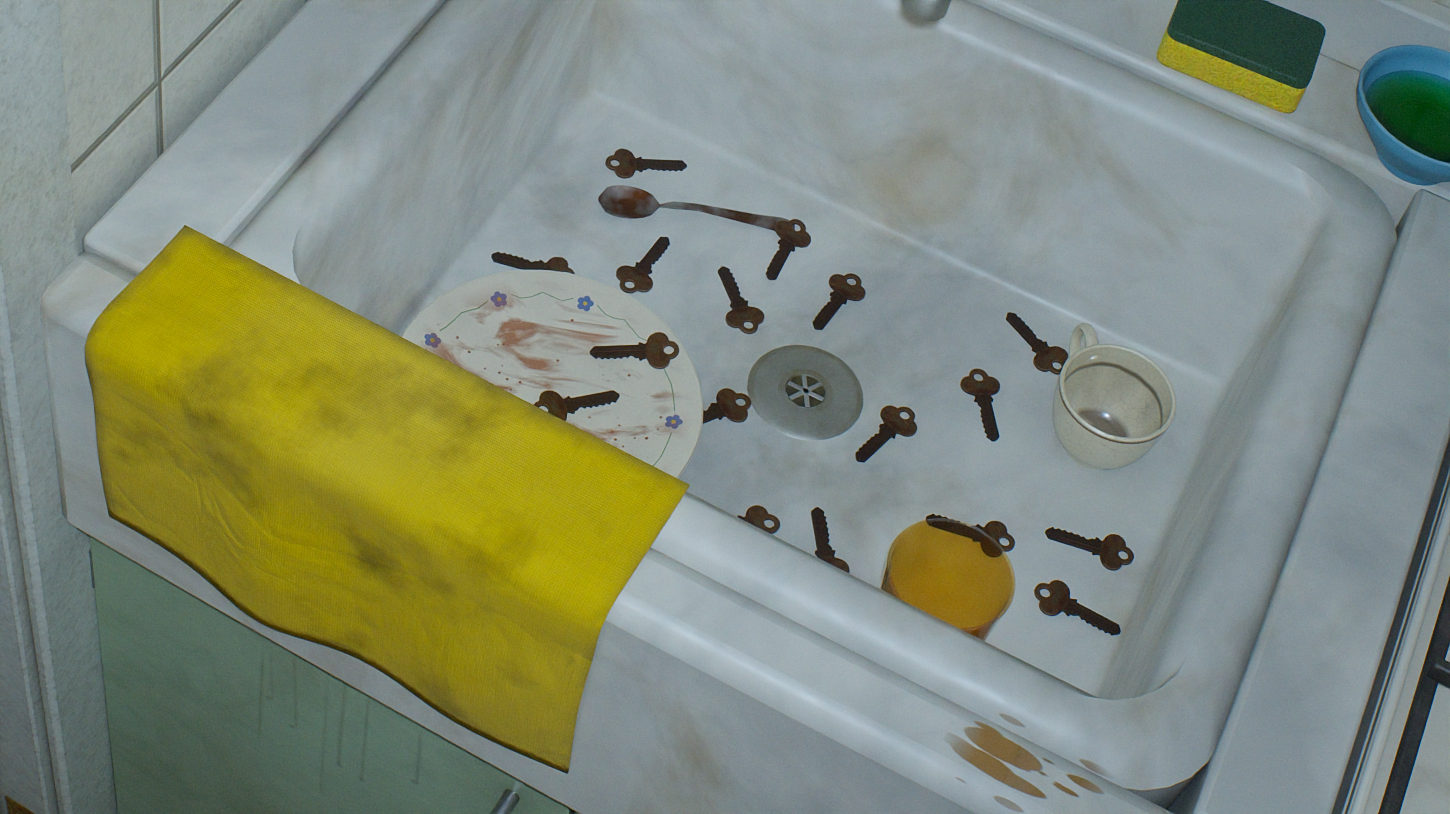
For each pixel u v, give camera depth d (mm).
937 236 1437
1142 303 1382
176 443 1140
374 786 1341
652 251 1422
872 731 999
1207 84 1320
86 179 1160
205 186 1194
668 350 1352
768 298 1406
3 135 1031
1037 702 1014
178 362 1104
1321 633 1052
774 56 1420
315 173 1208
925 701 1010
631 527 1062
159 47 1174
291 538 1132
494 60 1322
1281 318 1259
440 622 1106
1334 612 1061
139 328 1116
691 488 1299
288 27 1285
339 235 1206
